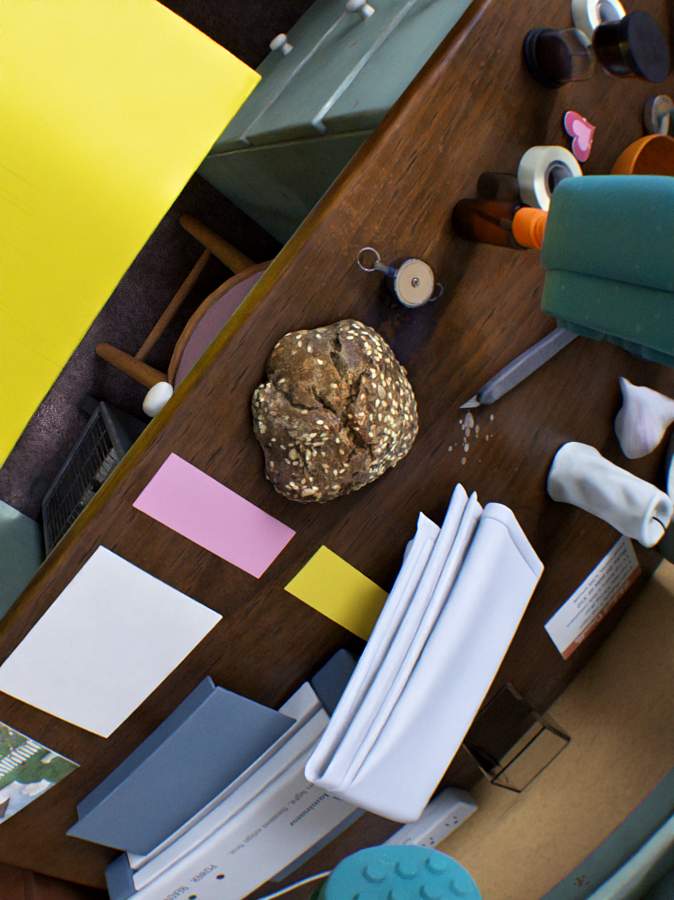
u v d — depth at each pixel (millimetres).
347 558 471
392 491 461
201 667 474
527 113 395
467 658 419
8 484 1205
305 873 613
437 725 406
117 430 1027
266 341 407
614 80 400
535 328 448
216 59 413
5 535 1097
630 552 561
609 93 403
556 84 380
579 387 476
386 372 392
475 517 459
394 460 417
